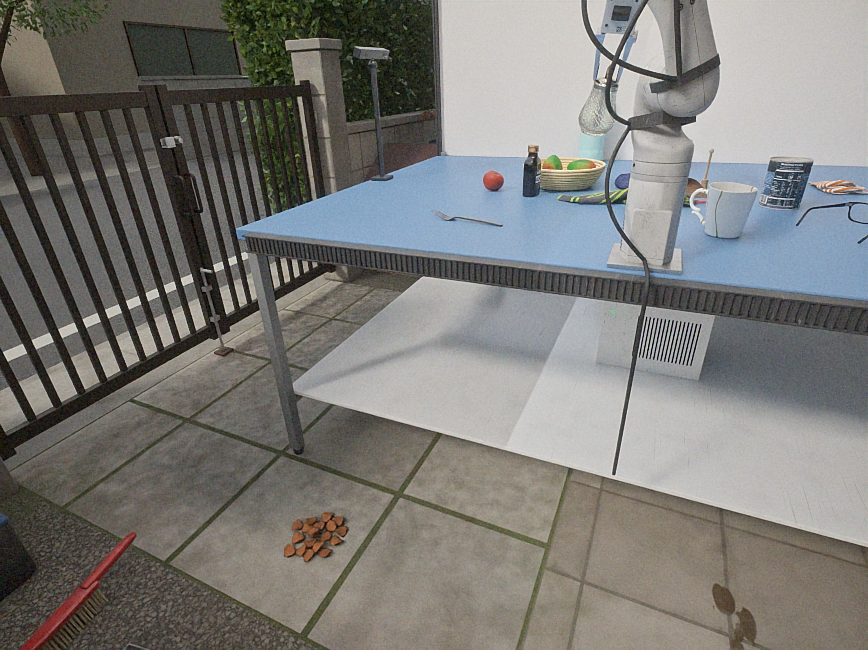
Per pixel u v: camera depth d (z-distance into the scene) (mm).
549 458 1141
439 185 1576
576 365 1500
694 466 1101
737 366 1463
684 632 993
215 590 1114
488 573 1127
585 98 1860
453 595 1082
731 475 1073
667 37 673
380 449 1520
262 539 1234
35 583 1145
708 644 971
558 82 1874
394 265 997
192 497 1369
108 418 1715
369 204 1367
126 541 1155
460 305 1927
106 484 1426
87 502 1365
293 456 1506
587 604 1053
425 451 1506
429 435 1571
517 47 1881
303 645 997
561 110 1913
